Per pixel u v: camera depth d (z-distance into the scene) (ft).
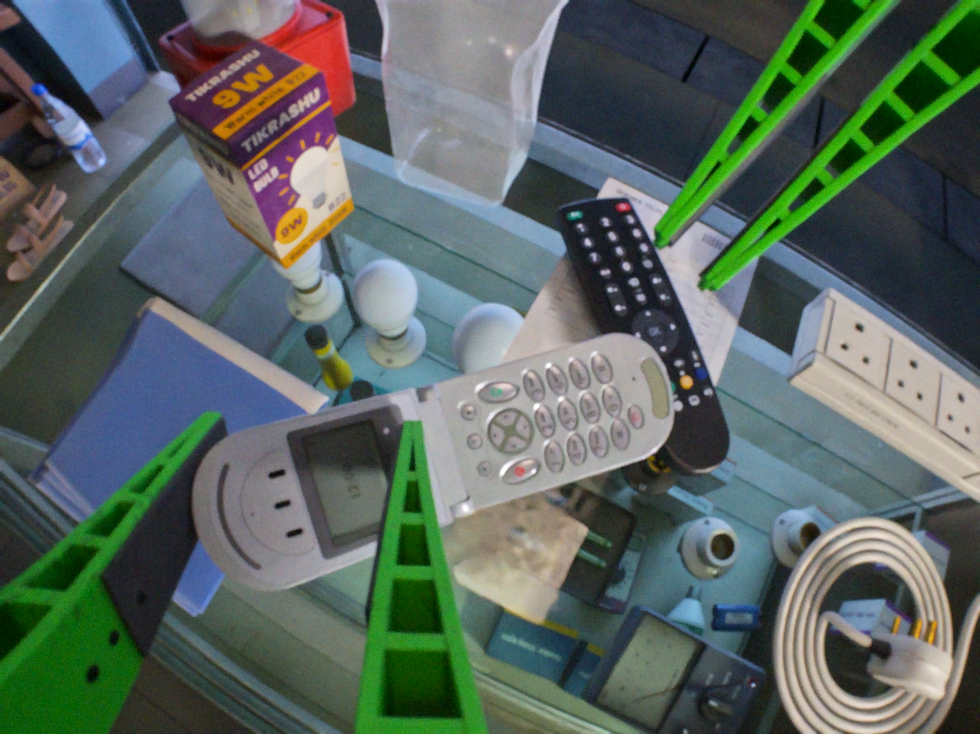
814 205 0.329
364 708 0.168
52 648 0.169
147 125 4.999
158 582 0.258
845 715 0.820
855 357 0.999
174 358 0.958
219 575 0.839
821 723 0.811
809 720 0.817
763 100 0.374
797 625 0.890
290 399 0.950
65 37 4.148
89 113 5.018
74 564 0.217
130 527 0.239
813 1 0.300
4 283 4.121
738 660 1.390
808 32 0.308
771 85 0.348
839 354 0.997
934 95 0.299
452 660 0.193
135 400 0.931
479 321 1.348
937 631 0.893
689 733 1.273
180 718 3.006
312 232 1.086
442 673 0.206
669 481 1.671
